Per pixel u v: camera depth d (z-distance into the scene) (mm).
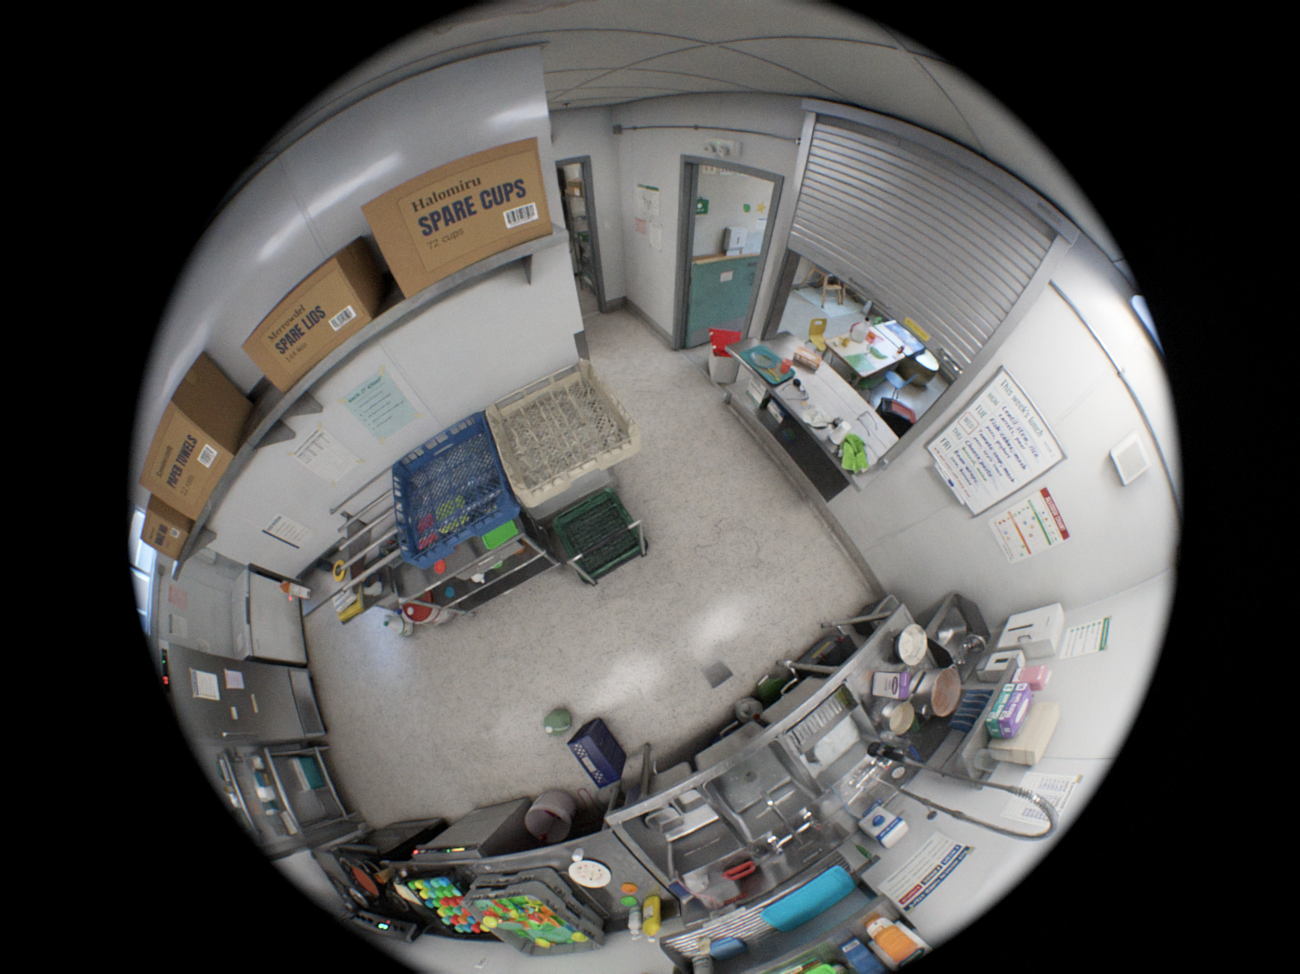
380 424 924
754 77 413
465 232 441
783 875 581
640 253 2693
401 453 1101
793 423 2151
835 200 886
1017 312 478
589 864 737
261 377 404
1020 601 856
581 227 3418
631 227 2509
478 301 826
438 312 765
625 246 2838
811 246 1201
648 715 1827
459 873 586
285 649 1413
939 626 1336
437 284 505
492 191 393
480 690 1844
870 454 1629
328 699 1558
